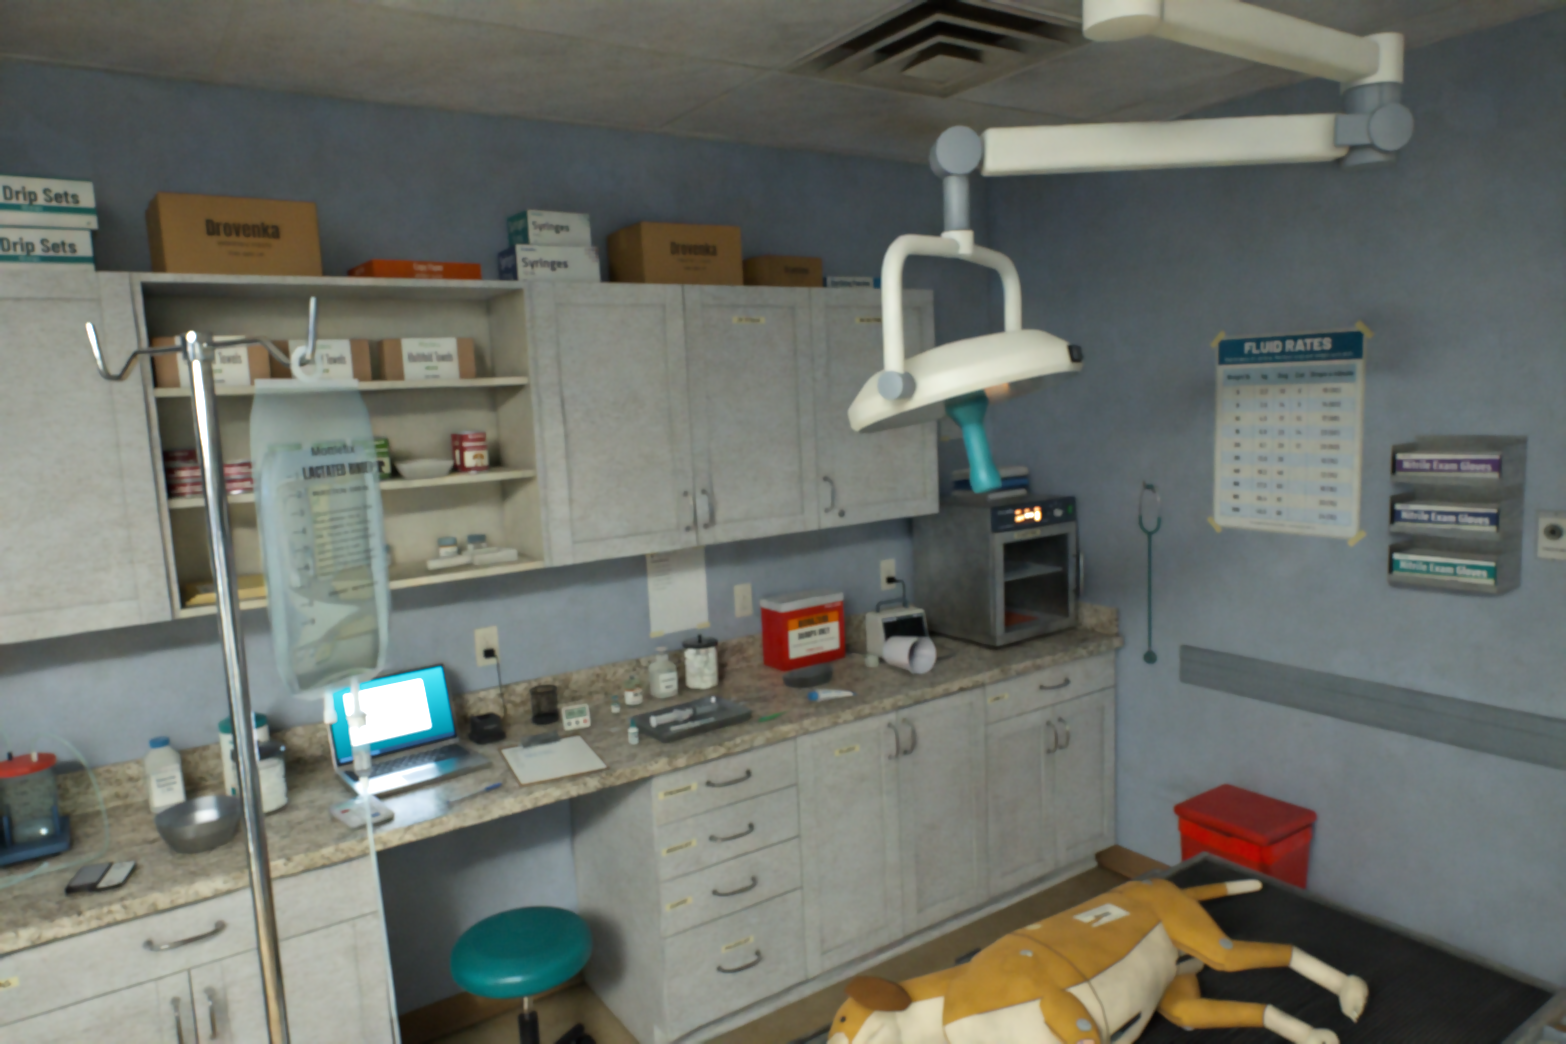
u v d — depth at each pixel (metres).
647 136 3.147
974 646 3.592
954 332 3.925
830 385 3.218
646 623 3.280
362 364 2.620
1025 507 3.541
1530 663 2.614
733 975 2.841
